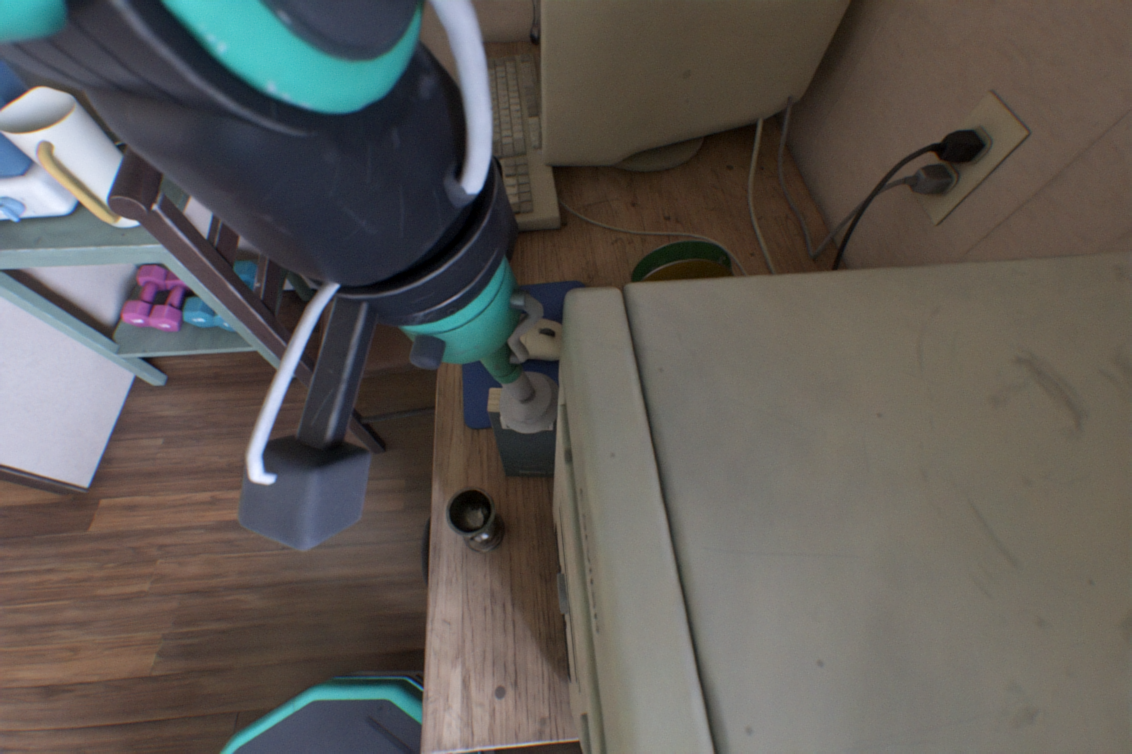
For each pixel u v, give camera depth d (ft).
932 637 0.377
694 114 2.081
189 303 3.993
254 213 0.312
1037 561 0.406
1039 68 1.382
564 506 0.788
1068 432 0.465
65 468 3.855
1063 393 0.487
